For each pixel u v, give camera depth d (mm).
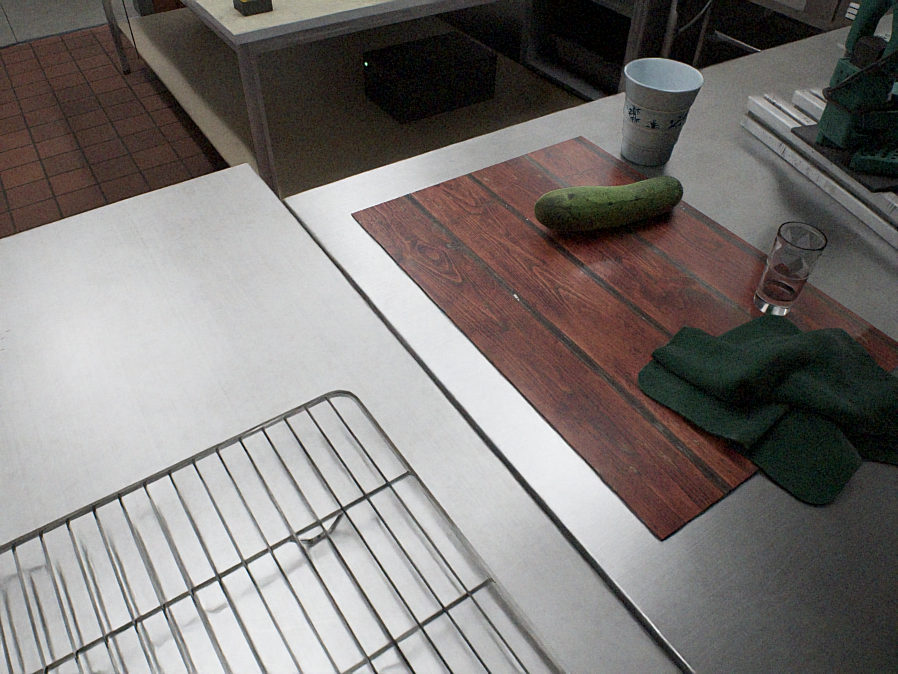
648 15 2234
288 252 519
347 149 2123
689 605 418
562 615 323
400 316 602
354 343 451
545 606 326
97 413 405
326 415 407
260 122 1573
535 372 553
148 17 2945
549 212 656
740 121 881
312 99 2368
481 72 2292
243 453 387
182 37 2775
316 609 323
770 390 515
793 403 505
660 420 519
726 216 722
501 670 304
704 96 931
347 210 717
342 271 650
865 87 646
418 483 355
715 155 815
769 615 413
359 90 2424
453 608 325
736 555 442
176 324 461
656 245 678
